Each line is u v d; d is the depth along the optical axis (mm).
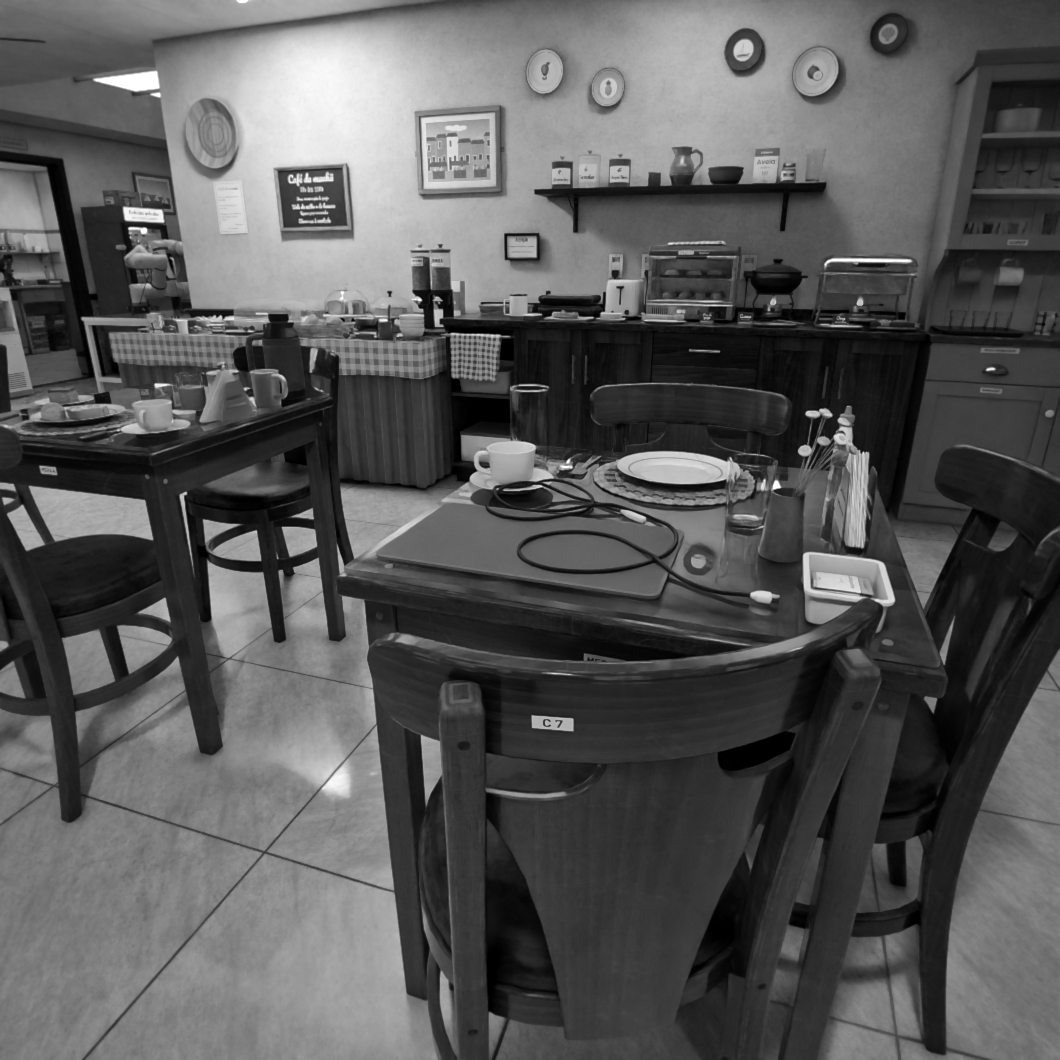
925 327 3175
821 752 559
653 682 476
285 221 4211
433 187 3870
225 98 4079
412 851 1017
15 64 4499
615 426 1635
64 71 4700
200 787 1608
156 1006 1123
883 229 3277
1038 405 2952
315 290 4325
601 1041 1079
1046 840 1453
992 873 1376
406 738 947
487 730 518
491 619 799
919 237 3242
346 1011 1121
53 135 6713
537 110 3575
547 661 487
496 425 3931
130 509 3434
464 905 593
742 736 531
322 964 1199
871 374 2997
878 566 770
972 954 1210
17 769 1656
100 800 1564
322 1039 1079
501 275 3929
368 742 1767
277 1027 1095
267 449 1794
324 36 3779
